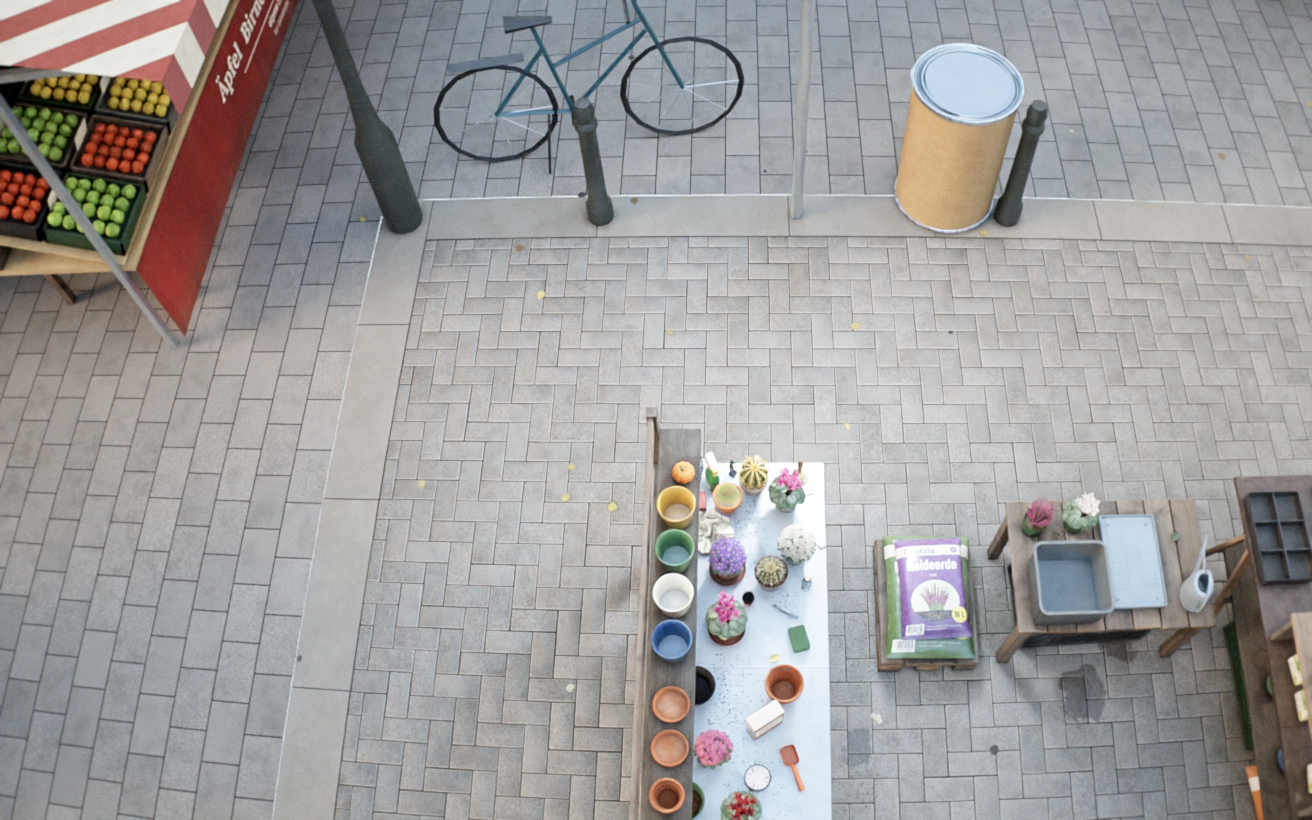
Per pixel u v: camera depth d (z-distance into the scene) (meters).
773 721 3.782
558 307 5.920
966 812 4.494
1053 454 5.344
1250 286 5.805
